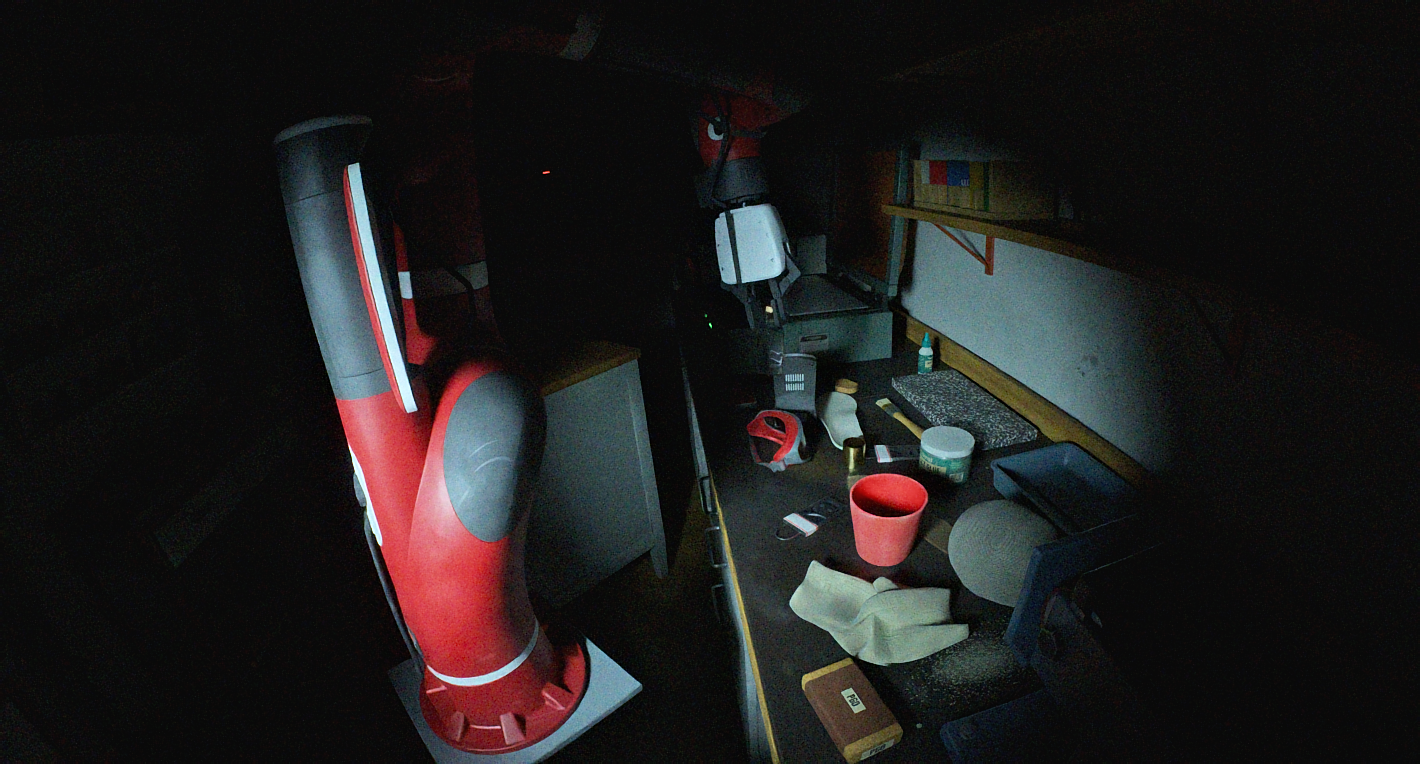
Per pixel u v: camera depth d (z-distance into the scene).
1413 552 0.215
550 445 1.462
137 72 1.733
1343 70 0.234
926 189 0.992
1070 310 0.847
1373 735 0.195
